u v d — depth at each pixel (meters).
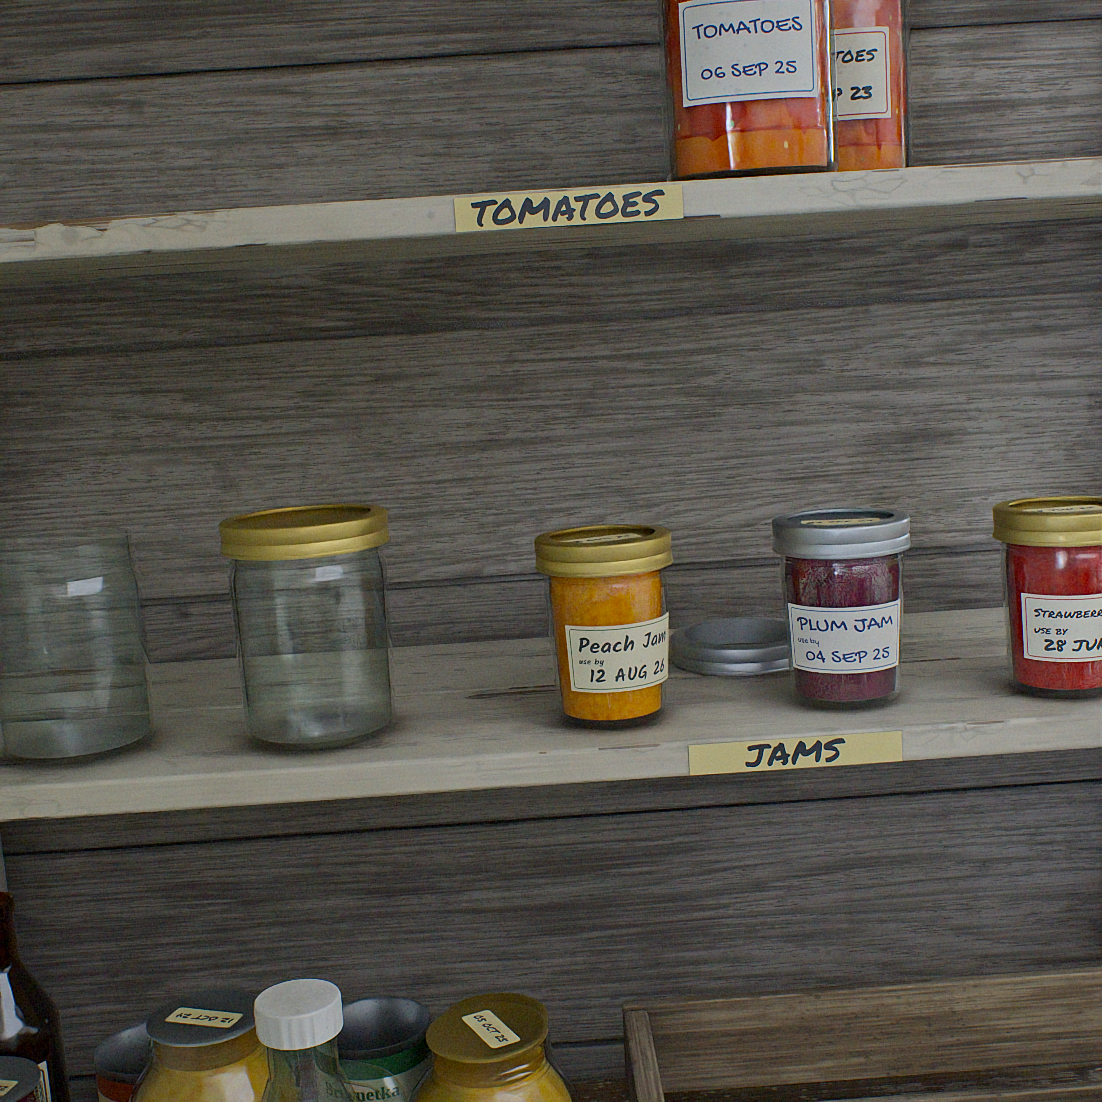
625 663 0.783
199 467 1.035
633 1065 0.836
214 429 1.031
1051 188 0.725
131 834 1.076
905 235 1.024
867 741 0.767
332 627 1.056
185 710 0.896
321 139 1.002
